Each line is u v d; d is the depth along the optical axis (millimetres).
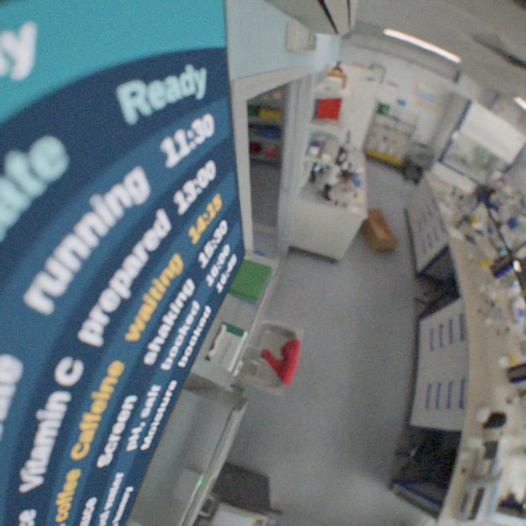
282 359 1346
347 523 952
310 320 2227
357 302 2337
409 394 1696
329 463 1386
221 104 232
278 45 414
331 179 1835
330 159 1589
